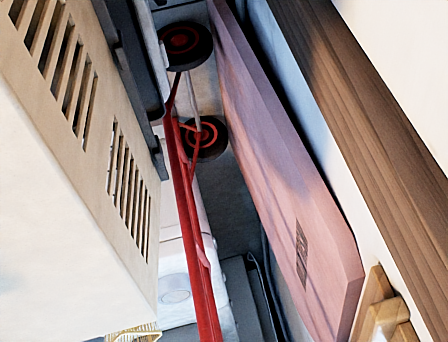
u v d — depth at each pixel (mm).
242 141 1381
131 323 579
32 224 391
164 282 1382
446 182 402
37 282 460
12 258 421
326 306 917
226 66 1259
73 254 438
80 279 474
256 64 1001
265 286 2755
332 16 565
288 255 1178
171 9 1277
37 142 325
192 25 1277
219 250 2317
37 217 385
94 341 2794
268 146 1015
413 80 425
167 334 1681
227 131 1676
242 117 1248
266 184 1188
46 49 739
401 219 421
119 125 534
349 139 513
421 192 398
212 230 2165
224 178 1892
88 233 418
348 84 489
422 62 401
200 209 1444
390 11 437
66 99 820
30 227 393
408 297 565
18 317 504
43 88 344
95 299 512
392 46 450
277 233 1247
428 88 402
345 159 545
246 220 2166
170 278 1384
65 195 373
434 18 367
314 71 586
